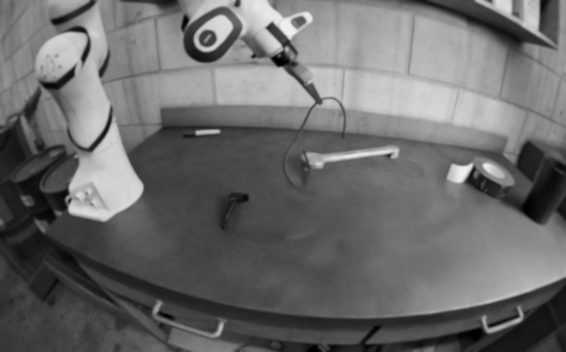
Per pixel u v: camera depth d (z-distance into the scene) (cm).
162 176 55.3
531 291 21.9
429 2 50.0
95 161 37.1
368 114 73.6
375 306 27.2
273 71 72.3
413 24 55.7
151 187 51.1
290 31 36.7
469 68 58.1
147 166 59.7
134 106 85.4
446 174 55.9
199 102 81.6
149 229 39.5
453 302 25.2
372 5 55.5
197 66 74.3
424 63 61.8
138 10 62.3
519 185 49.9
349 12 58.0
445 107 68.0
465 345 74.7
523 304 27.5
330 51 66.0
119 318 93.4
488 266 29.0
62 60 21.1
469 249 33.2
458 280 28.3
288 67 40.6
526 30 31.5
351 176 55.2
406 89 68.0
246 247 37.2
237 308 28.3
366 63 66.1
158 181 53.3
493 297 23.6
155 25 66.0
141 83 79.3
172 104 83.2
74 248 32.6
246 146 69.1
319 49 66.2
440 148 70.6
